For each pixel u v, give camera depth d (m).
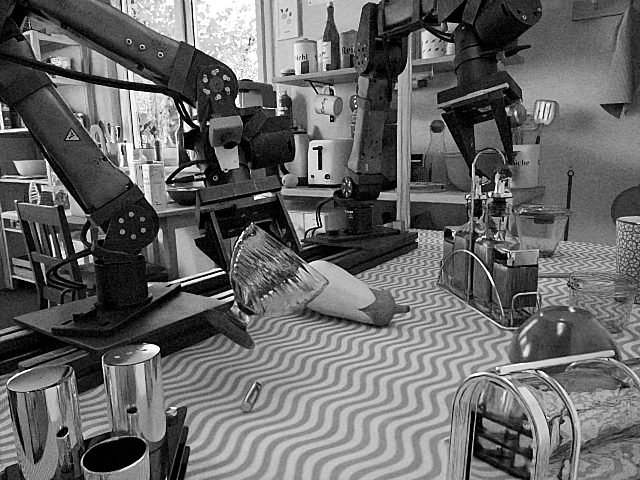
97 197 0.573
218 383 0.529
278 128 0.645
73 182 0.568
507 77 0.657
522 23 0.630
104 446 0.309
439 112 2.003
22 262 3.627
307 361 0.578
